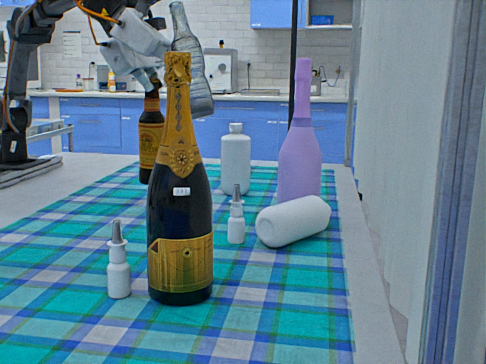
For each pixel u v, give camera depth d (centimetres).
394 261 65.1
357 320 62.1
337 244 88.5
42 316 62.0
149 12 102.7
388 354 54.7
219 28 492.5
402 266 63.2
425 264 49.0
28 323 60.3
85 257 81.2
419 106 58.7
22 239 89.2
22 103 137.1
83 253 82.9
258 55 492.2
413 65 59.7
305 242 89.3
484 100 34.5
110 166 155.1
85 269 76.4
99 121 466.6
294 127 99.2
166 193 61.6
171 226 62.0
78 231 93.8
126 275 66.5
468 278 36.6
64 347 55.2
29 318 61.4
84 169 150.2
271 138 447.5
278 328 59.8
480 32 31.1
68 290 69.2
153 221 63.0
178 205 61.5
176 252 62.6
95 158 168.2
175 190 61.4
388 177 79.0
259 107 443.4
